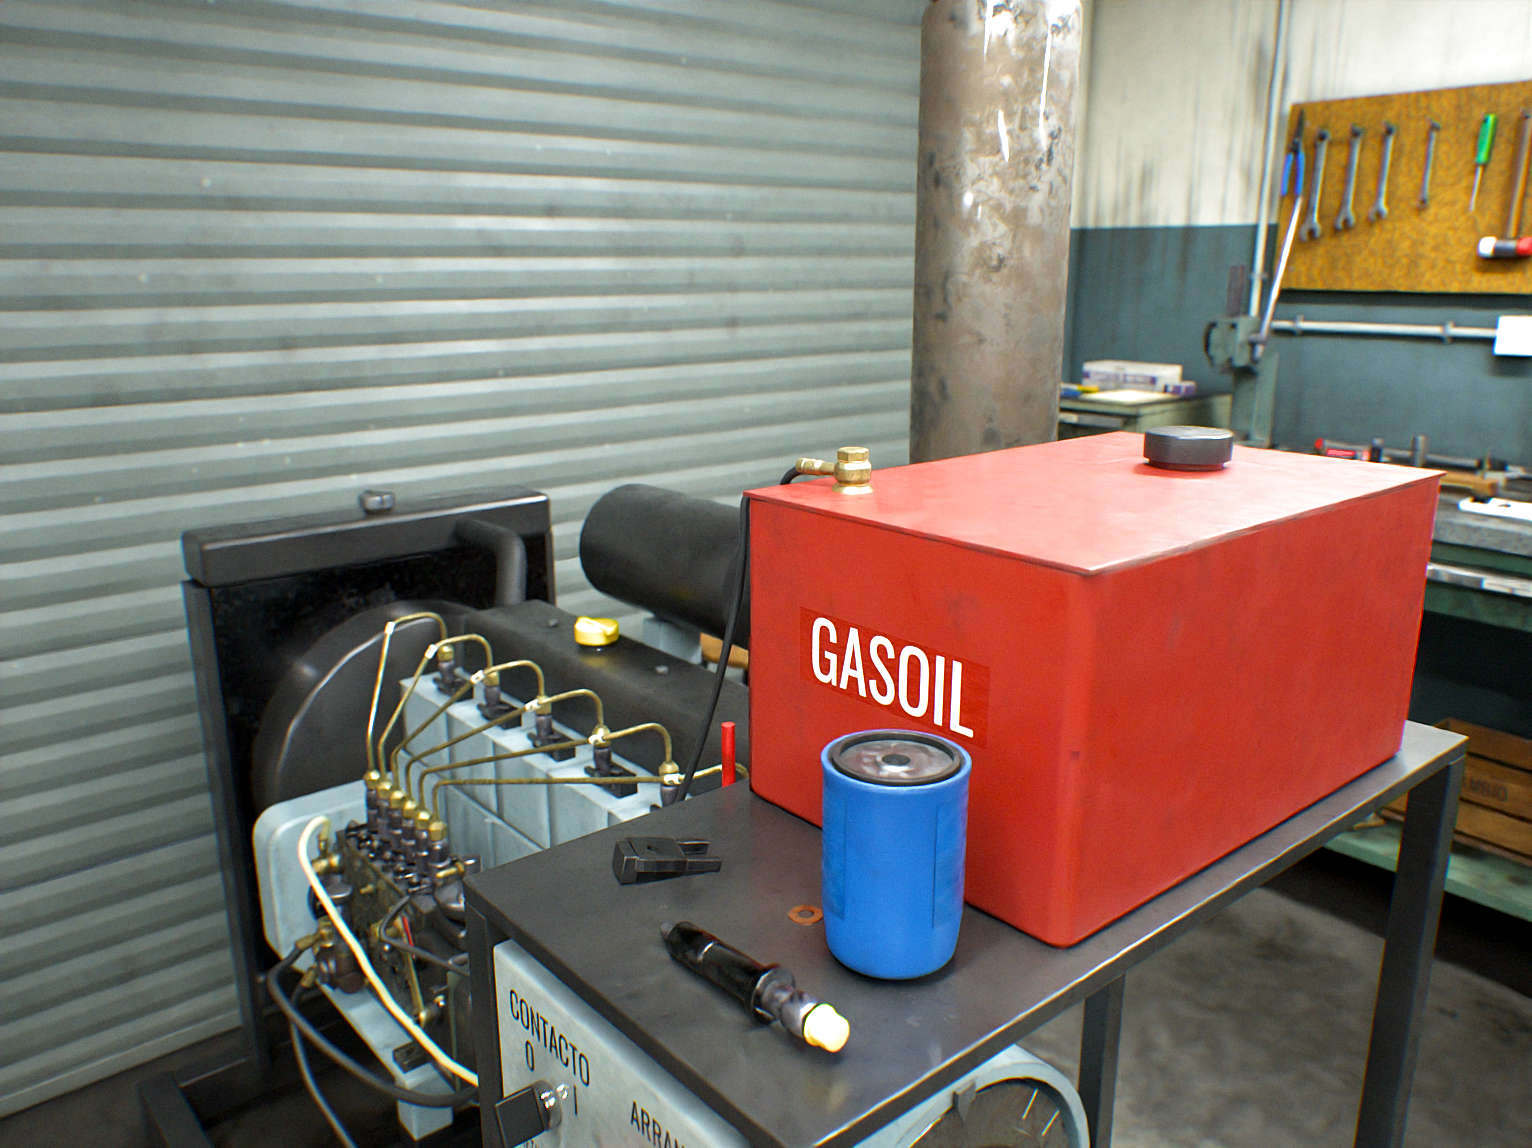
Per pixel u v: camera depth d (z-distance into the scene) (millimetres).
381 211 2133
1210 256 3190
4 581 1860
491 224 2269
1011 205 1106
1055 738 647
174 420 1971
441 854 1330
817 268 2808
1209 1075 2085
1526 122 2529
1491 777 2416
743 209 2636
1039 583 637
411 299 2201
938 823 615
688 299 2595
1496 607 2194
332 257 2095
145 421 1943
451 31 2155
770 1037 601
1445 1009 2265
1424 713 2972
